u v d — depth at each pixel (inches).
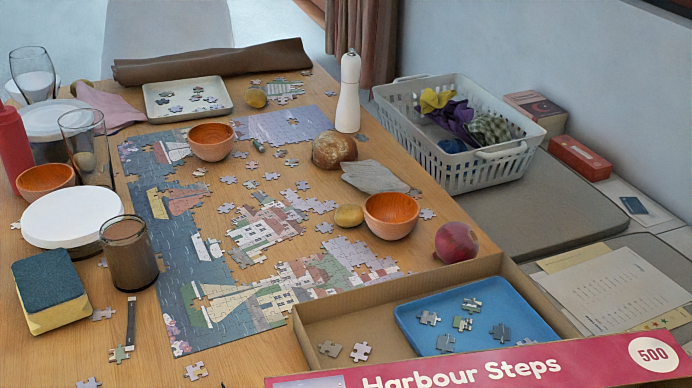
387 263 41.57
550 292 56.48
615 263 60.04
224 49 66.74
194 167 51.21
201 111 57.75
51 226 40.24
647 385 24.00
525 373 20.84
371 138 55.89
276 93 63.08
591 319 53.78
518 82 92.33
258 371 33.98
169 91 62.59
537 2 84.84
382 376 20.62
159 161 51.73
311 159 52.65
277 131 56.45
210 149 50.06
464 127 71.91
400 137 74.27
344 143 50.95
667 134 69.20
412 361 21.17
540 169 74.42
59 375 33.49
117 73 61.36
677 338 52.48
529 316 37.20
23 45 150.50
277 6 179.39
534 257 62.69
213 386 33.10
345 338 35.94
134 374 33.64
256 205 46.93
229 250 42.48
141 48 87.80
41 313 34.84
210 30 87.02
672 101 67.70
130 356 34.66
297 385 20.24
